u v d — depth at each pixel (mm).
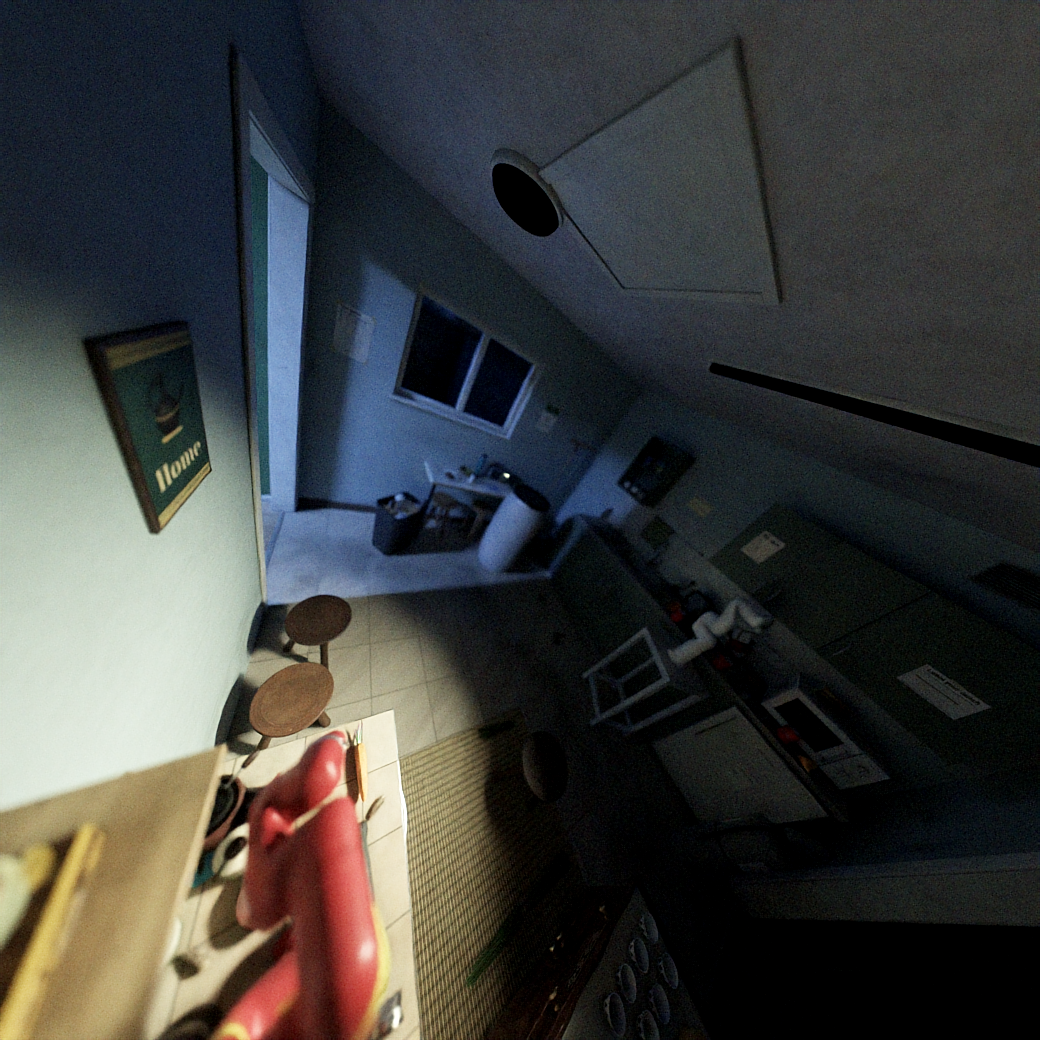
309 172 1086
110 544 383
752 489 2089
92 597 363
